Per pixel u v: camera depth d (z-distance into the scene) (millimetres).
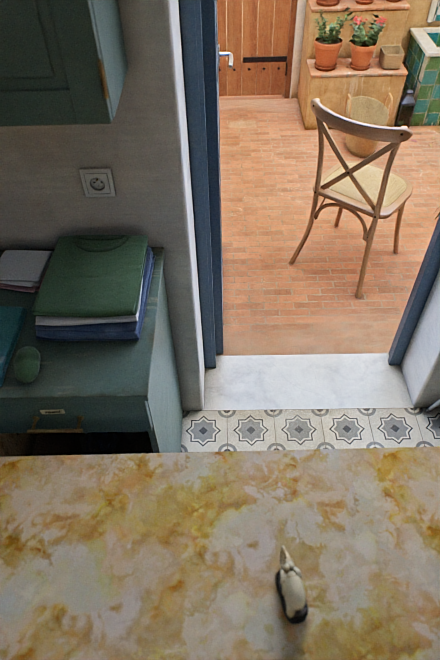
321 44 3366
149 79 1135
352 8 3400
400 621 894
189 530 1008
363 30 3295
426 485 1058
